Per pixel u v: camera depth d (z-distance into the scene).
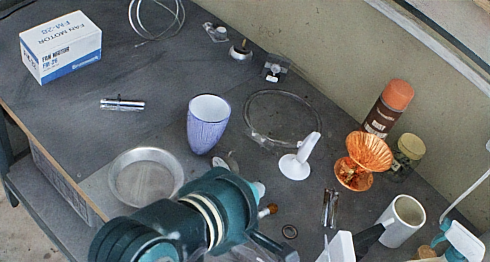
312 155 1.033
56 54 0.876
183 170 0.916
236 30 1.185
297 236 0.920
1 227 1.624
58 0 1.073
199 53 1.096
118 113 0.938
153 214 0.399
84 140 0.883
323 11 0.989
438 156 1.052
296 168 0.980
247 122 1.013
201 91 1.033
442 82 0.918
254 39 1.184
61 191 1.495
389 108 0.944
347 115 1.135
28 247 1.626
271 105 1.073
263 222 0.913
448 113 0.958
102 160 0.874
